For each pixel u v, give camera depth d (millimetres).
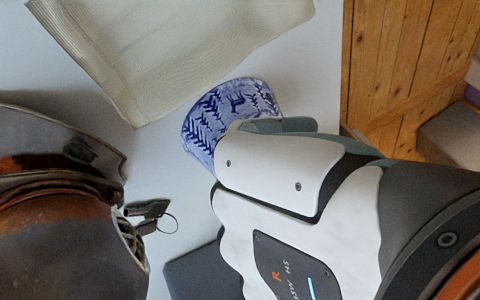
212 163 282
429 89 2180
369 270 79
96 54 180
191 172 347
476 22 1906
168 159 318
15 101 215
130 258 193
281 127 179
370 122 2117
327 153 93
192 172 348
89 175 231
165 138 298
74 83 225
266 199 109
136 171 309
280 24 220
